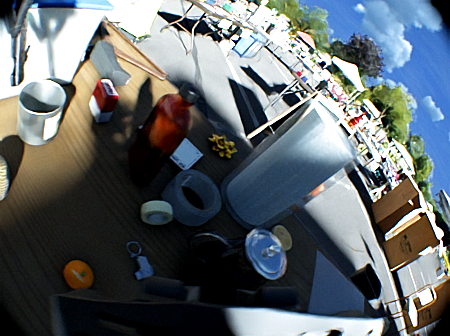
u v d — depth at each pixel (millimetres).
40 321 189
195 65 2954
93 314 72
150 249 381
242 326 73
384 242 3640
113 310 73
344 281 697
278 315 75
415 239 3085
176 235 434
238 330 73
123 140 488
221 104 2679
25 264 223
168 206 397
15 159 291
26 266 222
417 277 4878
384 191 7051
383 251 3552
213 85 2884
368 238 3320
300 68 12414
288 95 5268
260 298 117
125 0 2306
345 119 3484
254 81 4165
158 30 3024
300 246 659
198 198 529
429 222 2950
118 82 569
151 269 352
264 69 5469
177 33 3405
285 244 607
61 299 72
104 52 531
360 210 3822
